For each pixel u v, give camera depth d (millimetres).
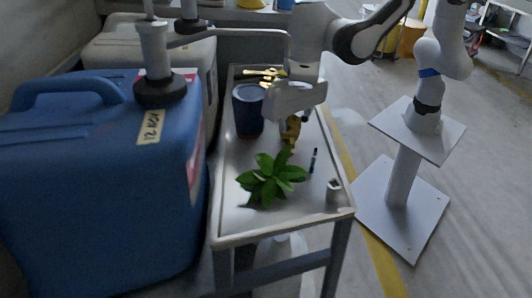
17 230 372
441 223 1349
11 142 357
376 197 1403
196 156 515
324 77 2444
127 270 473
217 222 492
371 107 2149
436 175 1627
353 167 1570
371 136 1840
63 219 387
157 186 425
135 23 415
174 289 512
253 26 1009
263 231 492
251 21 998
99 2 811
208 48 714
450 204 1459
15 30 530
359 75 2595
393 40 2827
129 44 633
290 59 629
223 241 466
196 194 519
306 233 1191
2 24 502
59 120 405
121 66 607
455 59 976
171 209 459
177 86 475
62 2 666
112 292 477
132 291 499
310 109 728
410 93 2457
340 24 626
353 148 1708
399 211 1354
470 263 1199
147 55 437
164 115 452
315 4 613
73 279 439
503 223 1411
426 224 1316
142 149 393
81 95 460
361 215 1299
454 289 1096
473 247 1267
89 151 371
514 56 3966
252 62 1071
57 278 428
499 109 2481
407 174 1262
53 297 438
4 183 334
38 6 589
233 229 494
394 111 1270
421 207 1397
